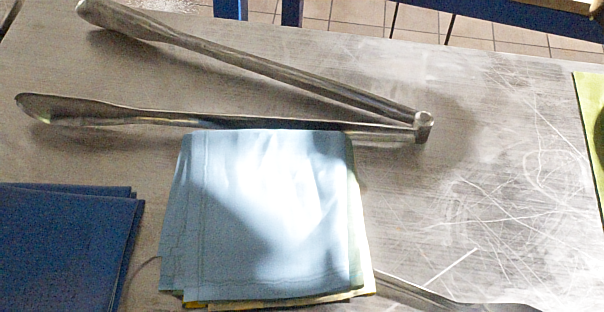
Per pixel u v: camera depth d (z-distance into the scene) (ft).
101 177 1.555
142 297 1.374
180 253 1.410
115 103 1.590
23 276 1.342
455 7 2.177
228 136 1.571
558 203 1.587
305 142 1.568
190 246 1.409
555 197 1.598
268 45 1.869
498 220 1.547
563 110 1.780
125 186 1.504
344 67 1.833
